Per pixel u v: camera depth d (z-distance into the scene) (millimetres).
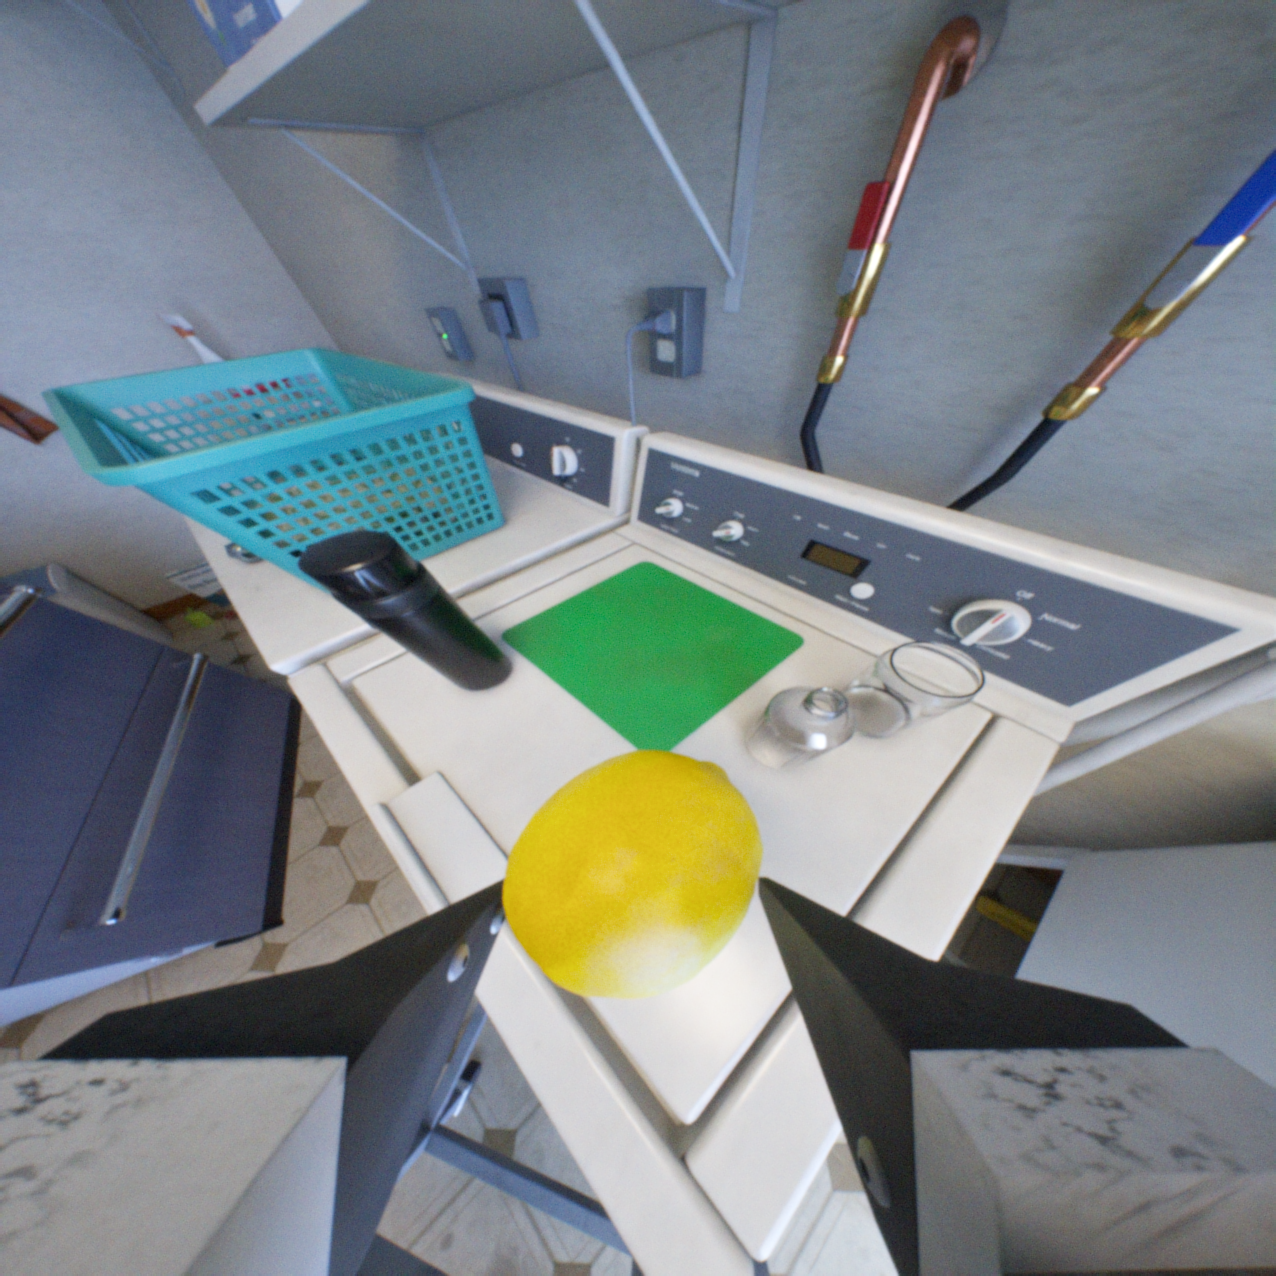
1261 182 219
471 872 314
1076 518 423
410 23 306
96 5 910
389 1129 51
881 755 376
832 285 417
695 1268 196
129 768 841
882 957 65
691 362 566
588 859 77
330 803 1185
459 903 85
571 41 349
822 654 466
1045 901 953
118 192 1073
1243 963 351
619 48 367
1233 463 329
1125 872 516
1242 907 385
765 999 261
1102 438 368
